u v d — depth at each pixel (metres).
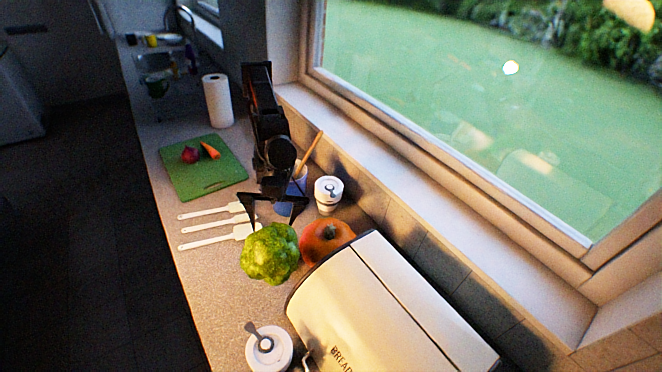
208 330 0.636
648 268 0.483
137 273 1.647
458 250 0.672
